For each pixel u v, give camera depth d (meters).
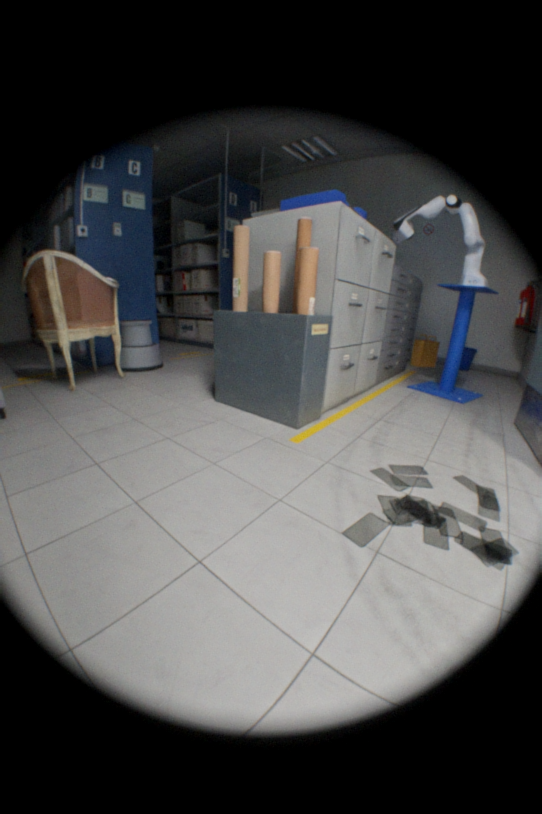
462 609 0.493
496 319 2.882
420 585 0.557
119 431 1.224
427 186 2.874
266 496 0.840
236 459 1.038
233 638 0.456
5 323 3.795
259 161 3.578
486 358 3.067
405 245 3.285
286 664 0.416
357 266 1.332
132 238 2.325
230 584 0.560
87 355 2.355
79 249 2.030
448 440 1.259
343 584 0.566
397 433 1.317
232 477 0.927
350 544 0.673
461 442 1.243
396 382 2.297
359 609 0.511
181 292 3.768
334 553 0.646
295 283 1.243
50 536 0.635
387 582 0.568
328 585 0.564
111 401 1.596
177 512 0.758
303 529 0.718
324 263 1.238
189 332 3.920
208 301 3.646
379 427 1.378
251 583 0.565
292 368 1.231
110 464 0.968
